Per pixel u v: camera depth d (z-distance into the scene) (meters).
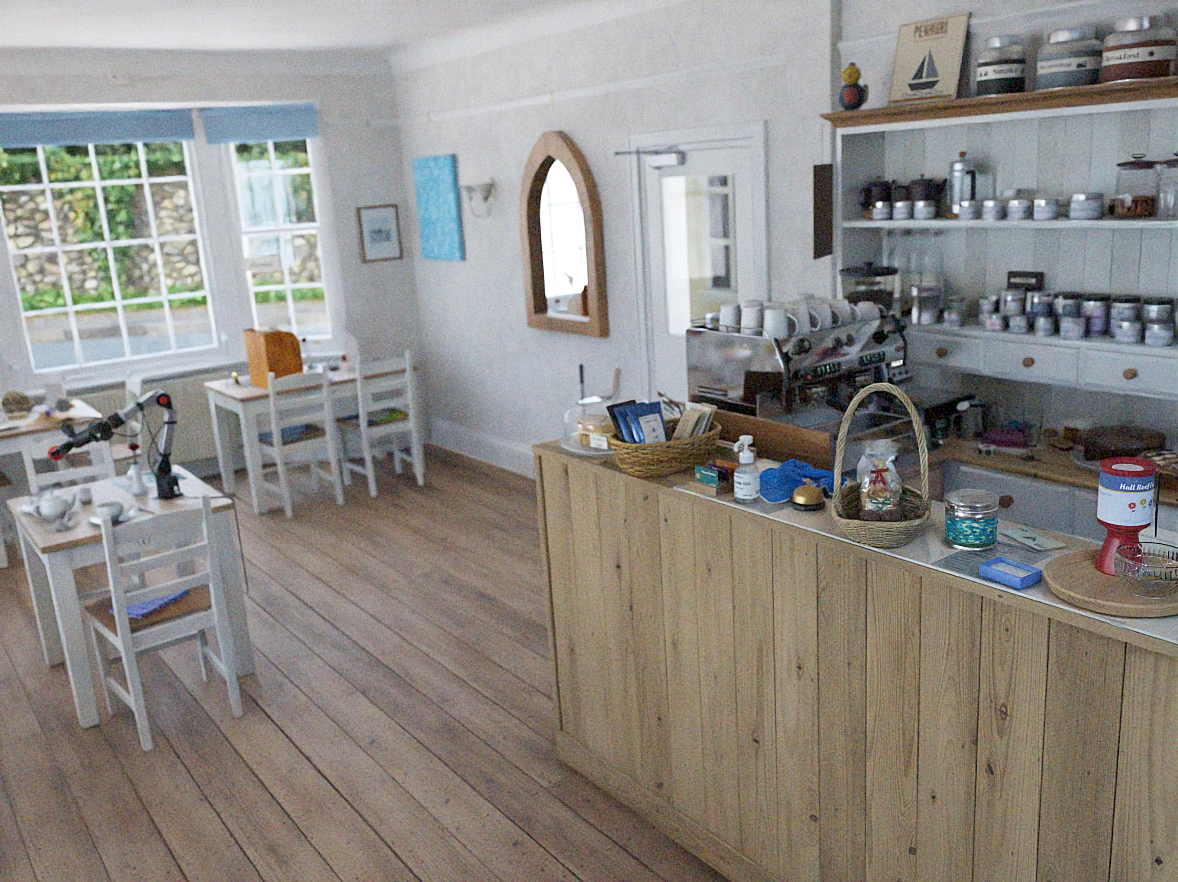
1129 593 1.893
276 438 6.199
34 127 6.363
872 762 2.362
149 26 5.386
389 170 7.368
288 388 6.168
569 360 6.224
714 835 2.904
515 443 6.923
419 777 3.479
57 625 4.478
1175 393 3.131
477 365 7.140
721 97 4.787
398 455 7.075
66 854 3.193
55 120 6.424
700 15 4.789
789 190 4.479
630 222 5.456
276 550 5.763
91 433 4.061
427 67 6.869
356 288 7.369
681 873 2.924
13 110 6.243
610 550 3.047
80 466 6.048
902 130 4.024
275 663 4.388
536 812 3.246
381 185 7.351
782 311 3.214
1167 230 3.314
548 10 5.589
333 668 4.311
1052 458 3.478
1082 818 1.951
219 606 3.858
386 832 3.197
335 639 4.581
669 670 2.930
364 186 7.278
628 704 3.137
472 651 4.377
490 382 7.043
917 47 3.867
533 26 5.807
